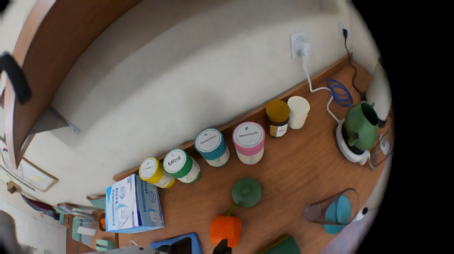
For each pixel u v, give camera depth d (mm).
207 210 301
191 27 196
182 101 319
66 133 315
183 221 310
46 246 912
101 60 207
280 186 237
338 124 178
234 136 282
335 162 160
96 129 331
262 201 243
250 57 251
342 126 161
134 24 174
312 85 292
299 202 184
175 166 317
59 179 534
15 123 72
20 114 79
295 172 231
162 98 303
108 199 350
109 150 407
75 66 196
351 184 91
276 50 235
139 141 398
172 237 290
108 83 247
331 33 141
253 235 202
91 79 229
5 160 298
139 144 408
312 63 255
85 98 257
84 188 640
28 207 1124
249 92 327
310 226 129
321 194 153
